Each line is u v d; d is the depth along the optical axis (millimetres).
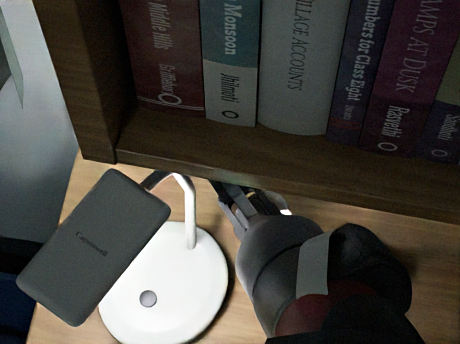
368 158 702
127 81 707
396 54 583
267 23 592
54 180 1455
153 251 1112
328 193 701
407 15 546
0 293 1684
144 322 1087
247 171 699
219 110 695
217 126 710
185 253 1111
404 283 808
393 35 567
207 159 702
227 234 1150
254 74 643
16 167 1438
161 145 706
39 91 1202
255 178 702
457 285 1129
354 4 551
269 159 702
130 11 602
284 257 822
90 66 596
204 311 1093
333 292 770
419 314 1119
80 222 847
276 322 790
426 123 655
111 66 649
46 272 833
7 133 1334
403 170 699
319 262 794
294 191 709
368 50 589
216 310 1099
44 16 553
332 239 822
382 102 637
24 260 1821
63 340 1111
